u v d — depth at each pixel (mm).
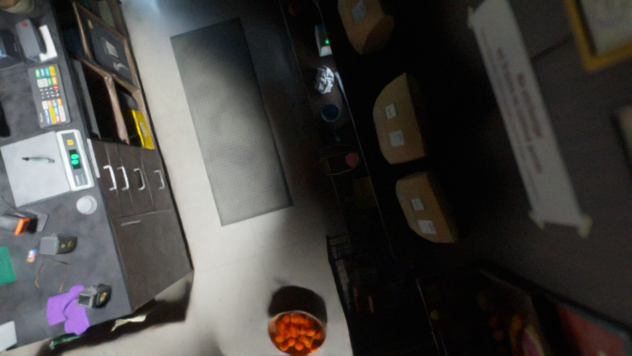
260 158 2652
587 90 571
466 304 1198
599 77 542
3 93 1769
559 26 590
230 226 2631
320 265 2618
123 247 1802
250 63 2688
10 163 1660
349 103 1304
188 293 2607
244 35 2699
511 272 1023
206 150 2655
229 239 2627
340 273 2615
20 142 1665
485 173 1006
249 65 2688
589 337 743
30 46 1692
